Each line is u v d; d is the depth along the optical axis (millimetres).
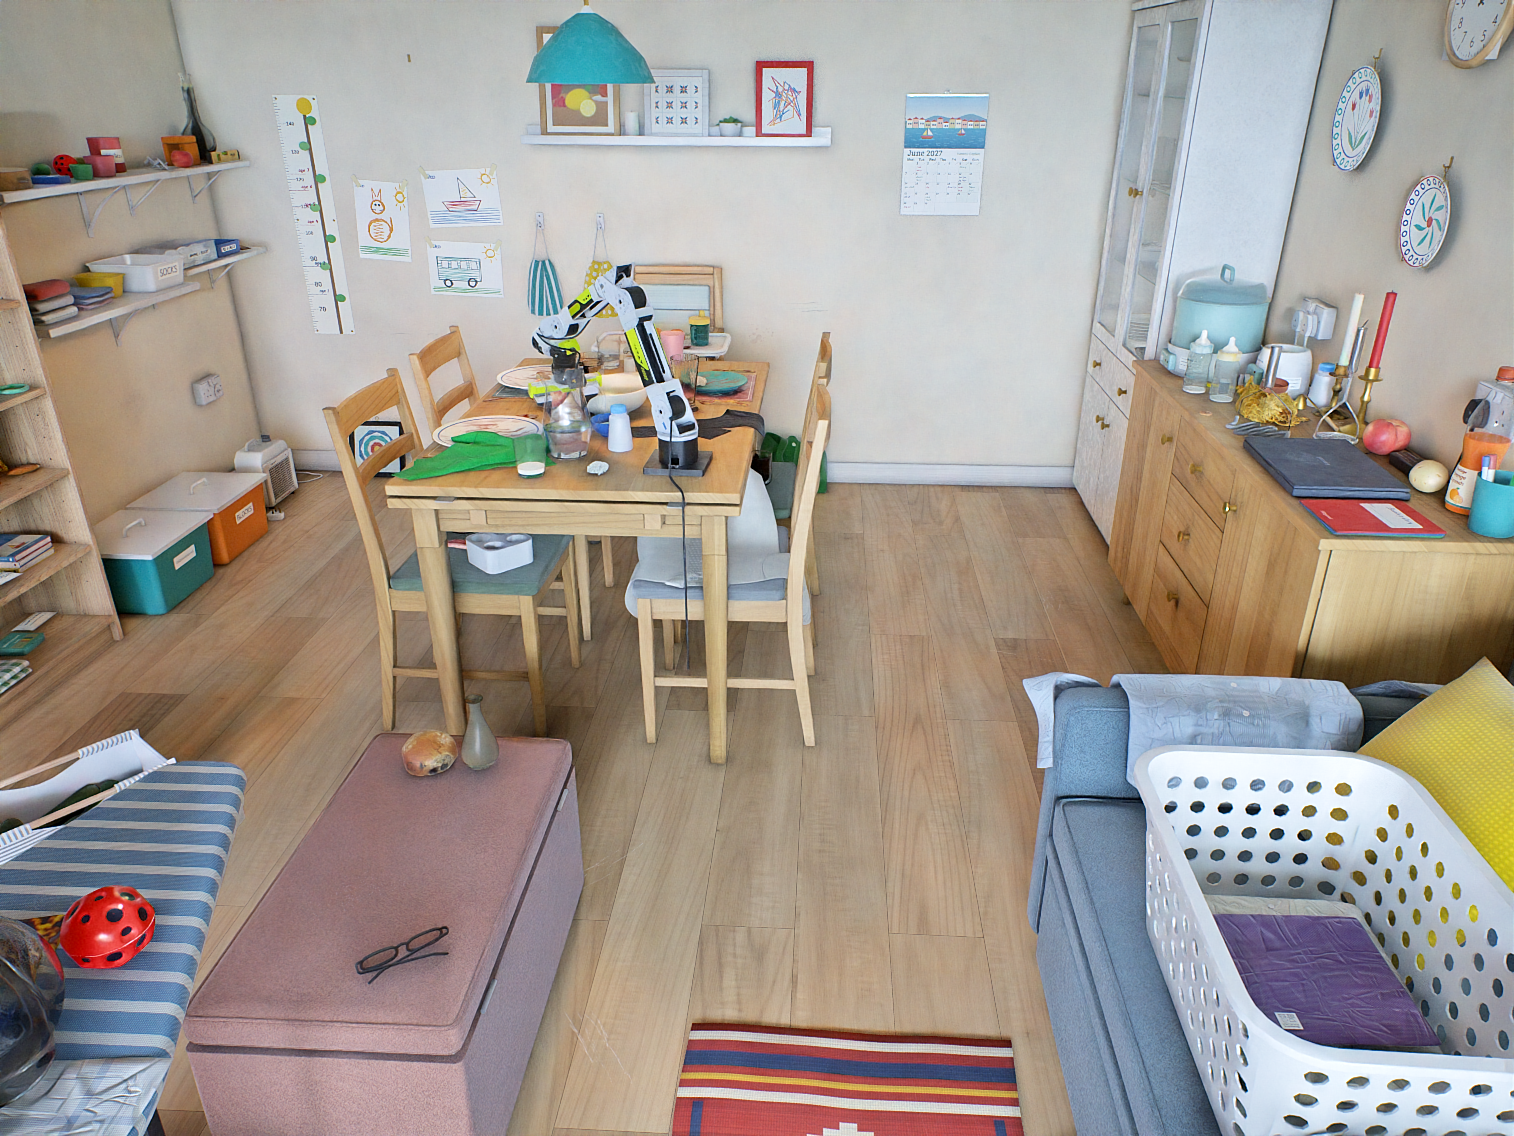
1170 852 1362
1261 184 3161
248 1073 1540
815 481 2490
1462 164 2339
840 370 4412
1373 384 2681
